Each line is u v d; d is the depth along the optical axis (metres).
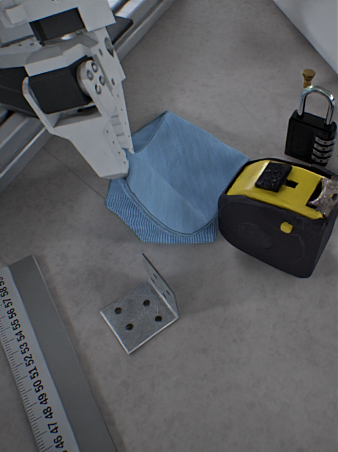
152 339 0.341
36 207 0.407
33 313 0.347
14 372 0.321
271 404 0.316
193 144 0.444
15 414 0.308
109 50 0.330
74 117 0.306
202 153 0.439
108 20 0.297
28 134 0.423
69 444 0.295
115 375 0.325
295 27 0.581
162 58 0.536
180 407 0.313
